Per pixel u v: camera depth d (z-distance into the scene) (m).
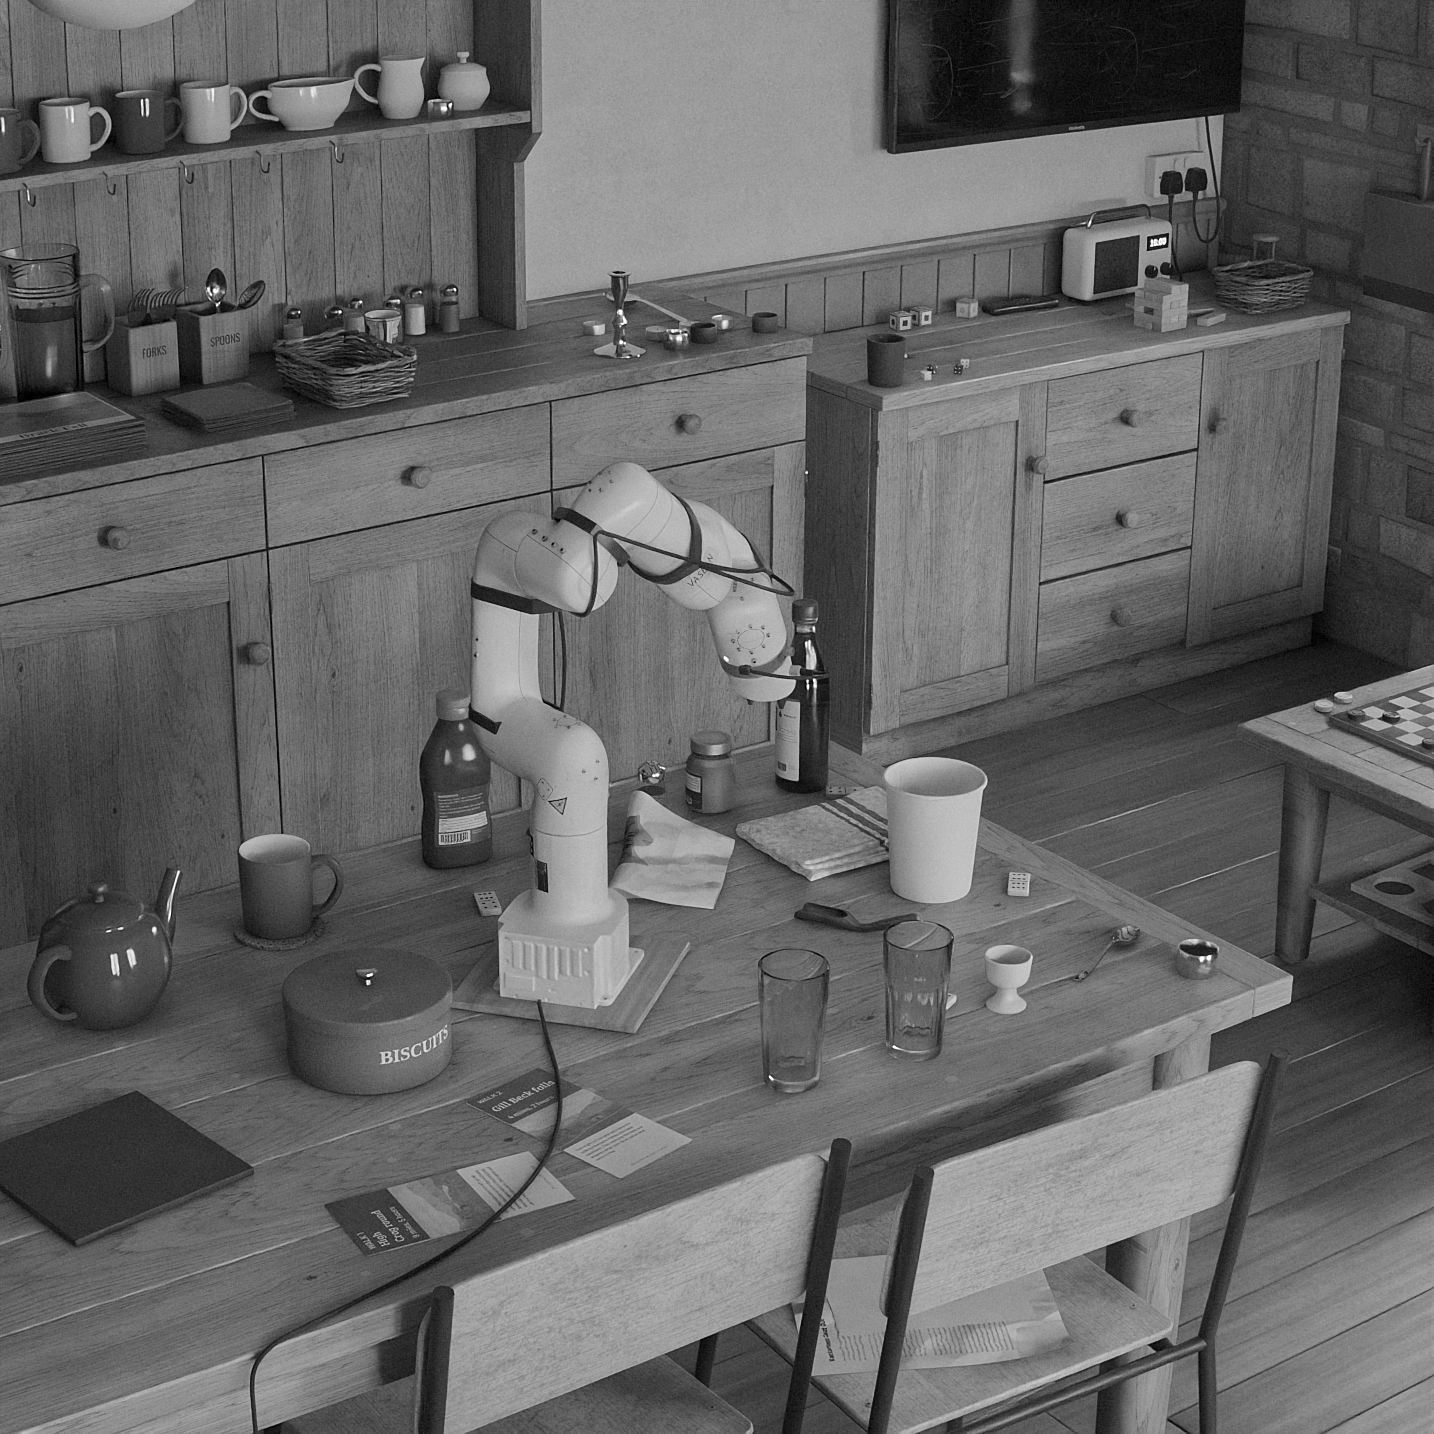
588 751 2.961
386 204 5.021
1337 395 6.005
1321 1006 4.662
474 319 5.187
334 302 5.023
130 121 4.551
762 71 5.443
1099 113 5.869
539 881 3.019
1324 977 4.760
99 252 4.735
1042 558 5.646
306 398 4.701
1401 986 4.725
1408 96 5.724
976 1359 2.952
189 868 4.690
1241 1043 4.548
